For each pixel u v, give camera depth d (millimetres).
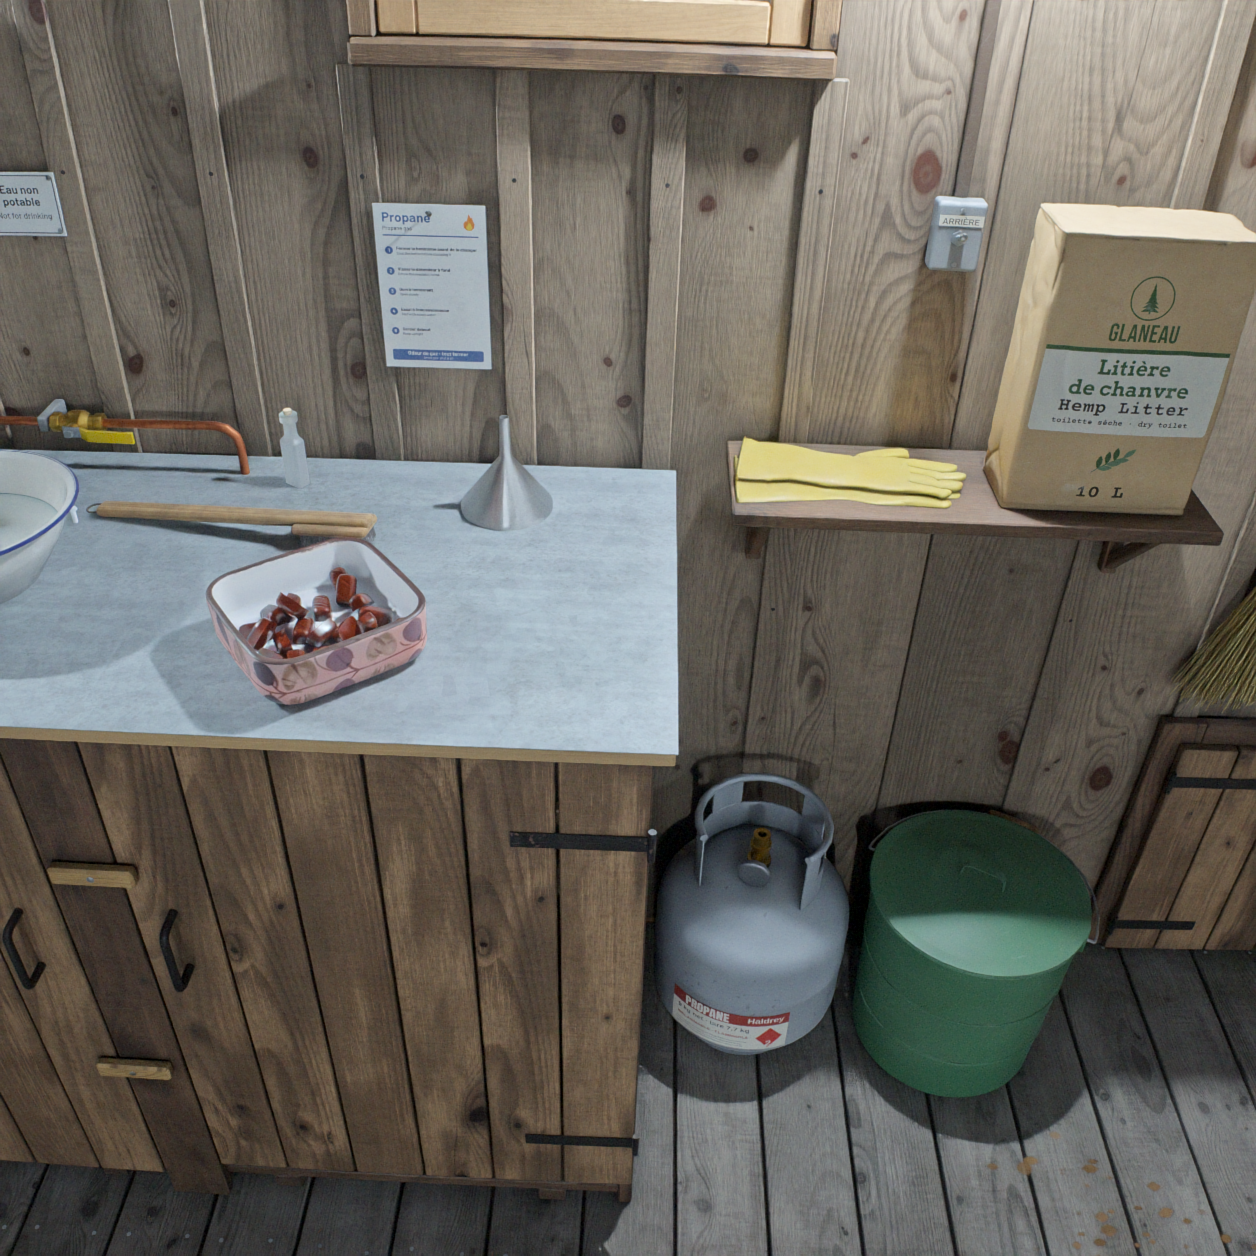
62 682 1235
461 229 1461
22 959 1429
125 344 1571
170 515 1482
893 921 1782
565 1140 1622
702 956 1793
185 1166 1701
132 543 1461
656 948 1936
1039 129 1382
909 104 1371
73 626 1316
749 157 1411
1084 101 1361
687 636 1830
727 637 1829
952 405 1594
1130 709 1893
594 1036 1482
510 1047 1501
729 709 1913
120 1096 1599
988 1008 1760
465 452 1654
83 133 1410
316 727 1189
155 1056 1539
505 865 1303
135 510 1492
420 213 1450
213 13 1329
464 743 1176
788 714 1917
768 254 1480
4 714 1190
